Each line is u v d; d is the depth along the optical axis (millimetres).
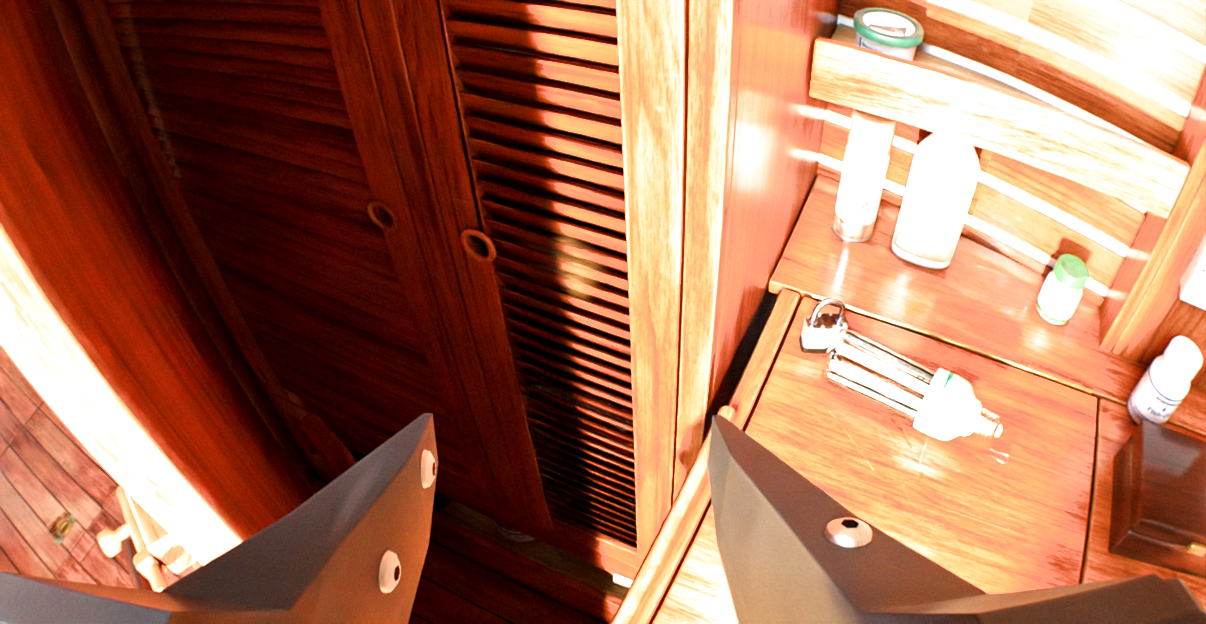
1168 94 535
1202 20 459
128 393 164
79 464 1545
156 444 177
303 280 895
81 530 1419
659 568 555
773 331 734
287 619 68
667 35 426
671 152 491
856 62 623
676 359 649
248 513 261
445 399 922
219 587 70
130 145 868
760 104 517
